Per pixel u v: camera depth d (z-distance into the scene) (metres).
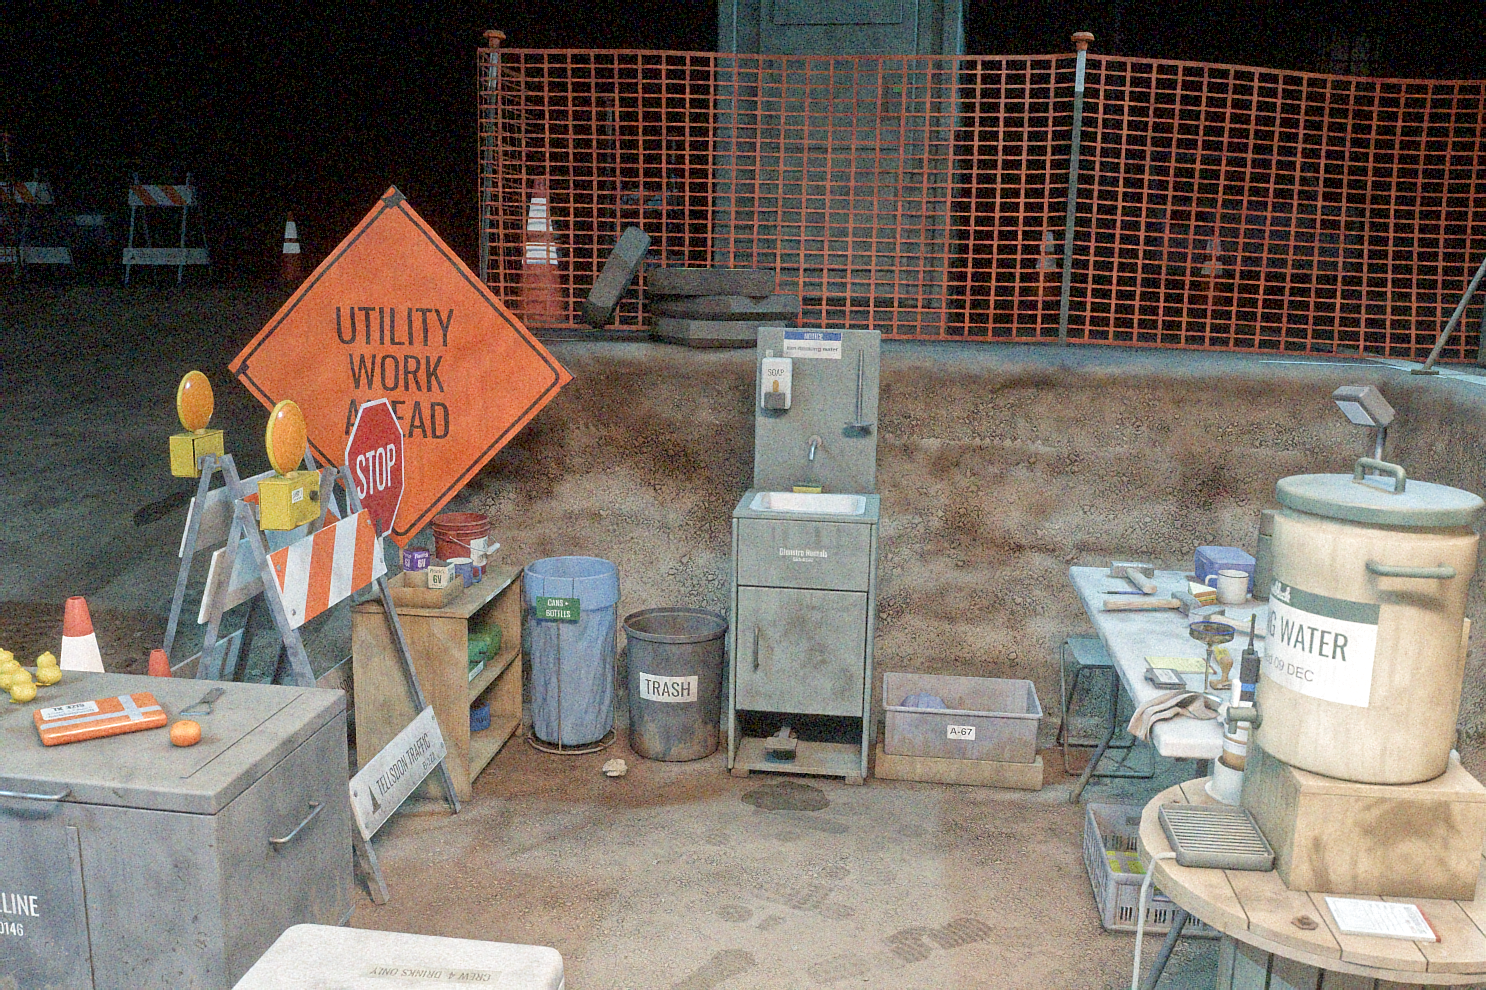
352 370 4.543
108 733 2.670
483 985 2.316
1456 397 4.080
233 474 3.903
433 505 4.603
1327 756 2.039
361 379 4.550
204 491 3.882
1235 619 3.393
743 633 4.117
